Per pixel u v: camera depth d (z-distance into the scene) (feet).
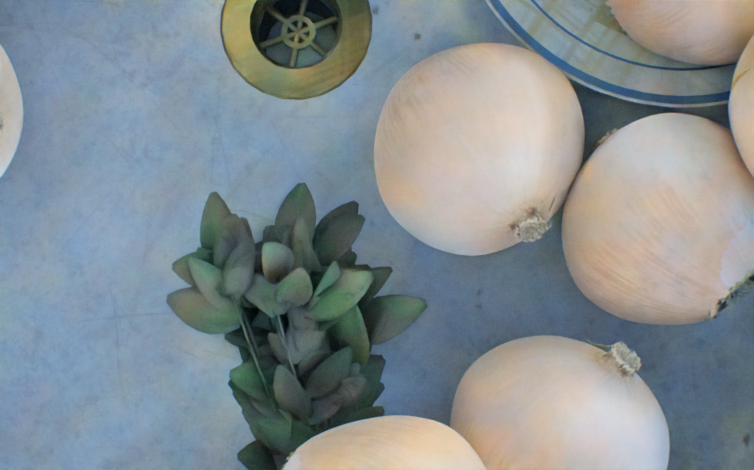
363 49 1.961
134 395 1.933
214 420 1.930
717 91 1.895
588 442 1.658
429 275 1.942
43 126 1.962
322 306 1.799
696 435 1.922
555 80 1.746
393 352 1.934
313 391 1.812
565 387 1.684
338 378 1.812
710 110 1.955
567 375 1.698
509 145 1.694
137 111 1.963
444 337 1.935
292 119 1.960
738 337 1.931
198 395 1.933
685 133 1.717
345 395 1.815
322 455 1.604
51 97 1.965
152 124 1.961
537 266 1.941
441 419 1.927
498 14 1.904
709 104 1.892
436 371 1.932
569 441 1.657
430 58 1.786
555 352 1.735
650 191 1.684
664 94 1.895
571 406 1.670
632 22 1.776
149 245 1.949
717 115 1.954
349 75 1.960
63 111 1.964
